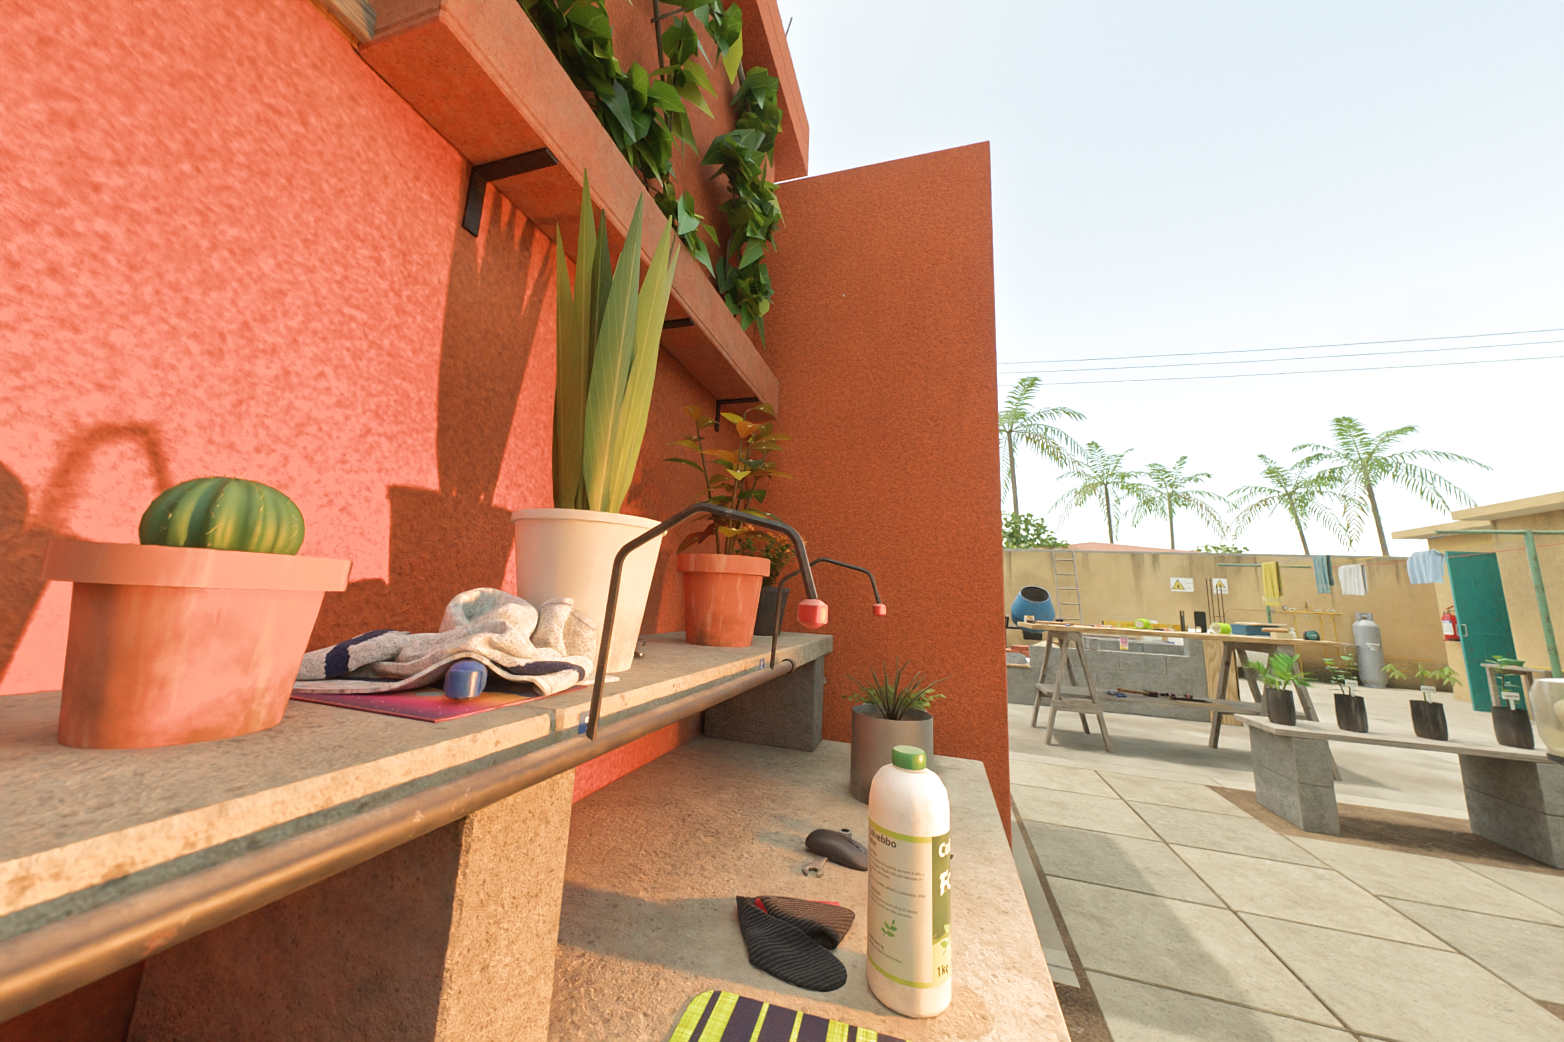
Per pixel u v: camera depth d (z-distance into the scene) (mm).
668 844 851
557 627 574
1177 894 1845
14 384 393
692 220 1165
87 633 290
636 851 822
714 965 578
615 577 434
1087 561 10669
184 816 216
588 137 828
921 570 1675
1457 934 1688
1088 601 10534
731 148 1546
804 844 876
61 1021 412
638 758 1218
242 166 525
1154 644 5576
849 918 656
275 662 336
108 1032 436
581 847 826
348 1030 368
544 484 929
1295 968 1478
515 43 683
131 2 453
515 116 698
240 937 413
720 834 896
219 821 224
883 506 1750
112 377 441
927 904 532
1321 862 2154
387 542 661
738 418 1189
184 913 188
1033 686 5533
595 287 708
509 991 402
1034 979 582
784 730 1442
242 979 405
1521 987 1448
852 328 1904
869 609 1702
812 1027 498
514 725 385
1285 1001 1347
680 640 1137
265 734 326
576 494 701
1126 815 2555
